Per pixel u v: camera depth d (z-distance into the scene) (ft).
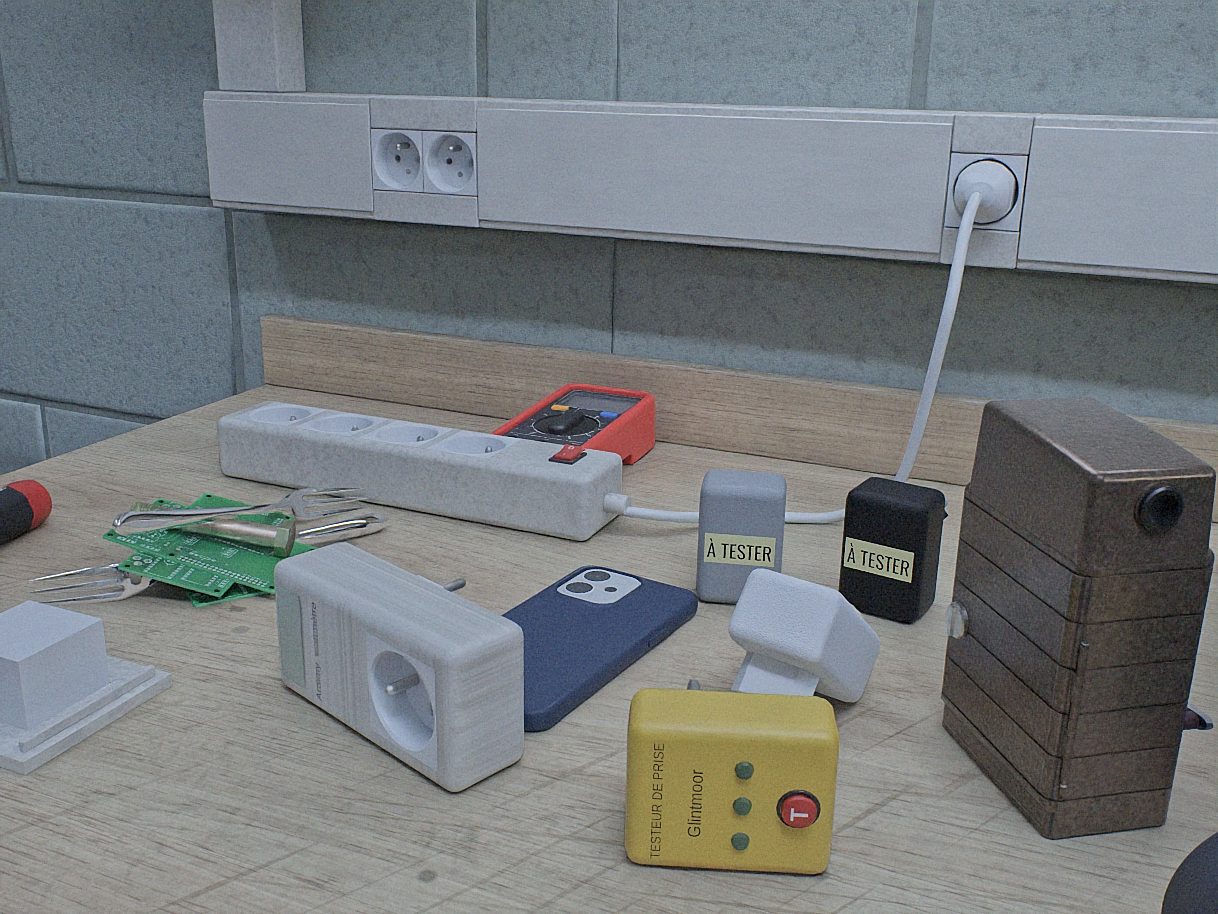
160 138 3.416
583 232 2.759
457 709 1.469
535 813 1.478
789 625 1.602
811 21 2.597
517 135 2.753
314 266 3.314
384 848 1.407
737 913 1.309
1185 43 2.324
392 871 1.368
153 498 2.518
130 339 3.673
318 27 3.106
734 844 1.347
